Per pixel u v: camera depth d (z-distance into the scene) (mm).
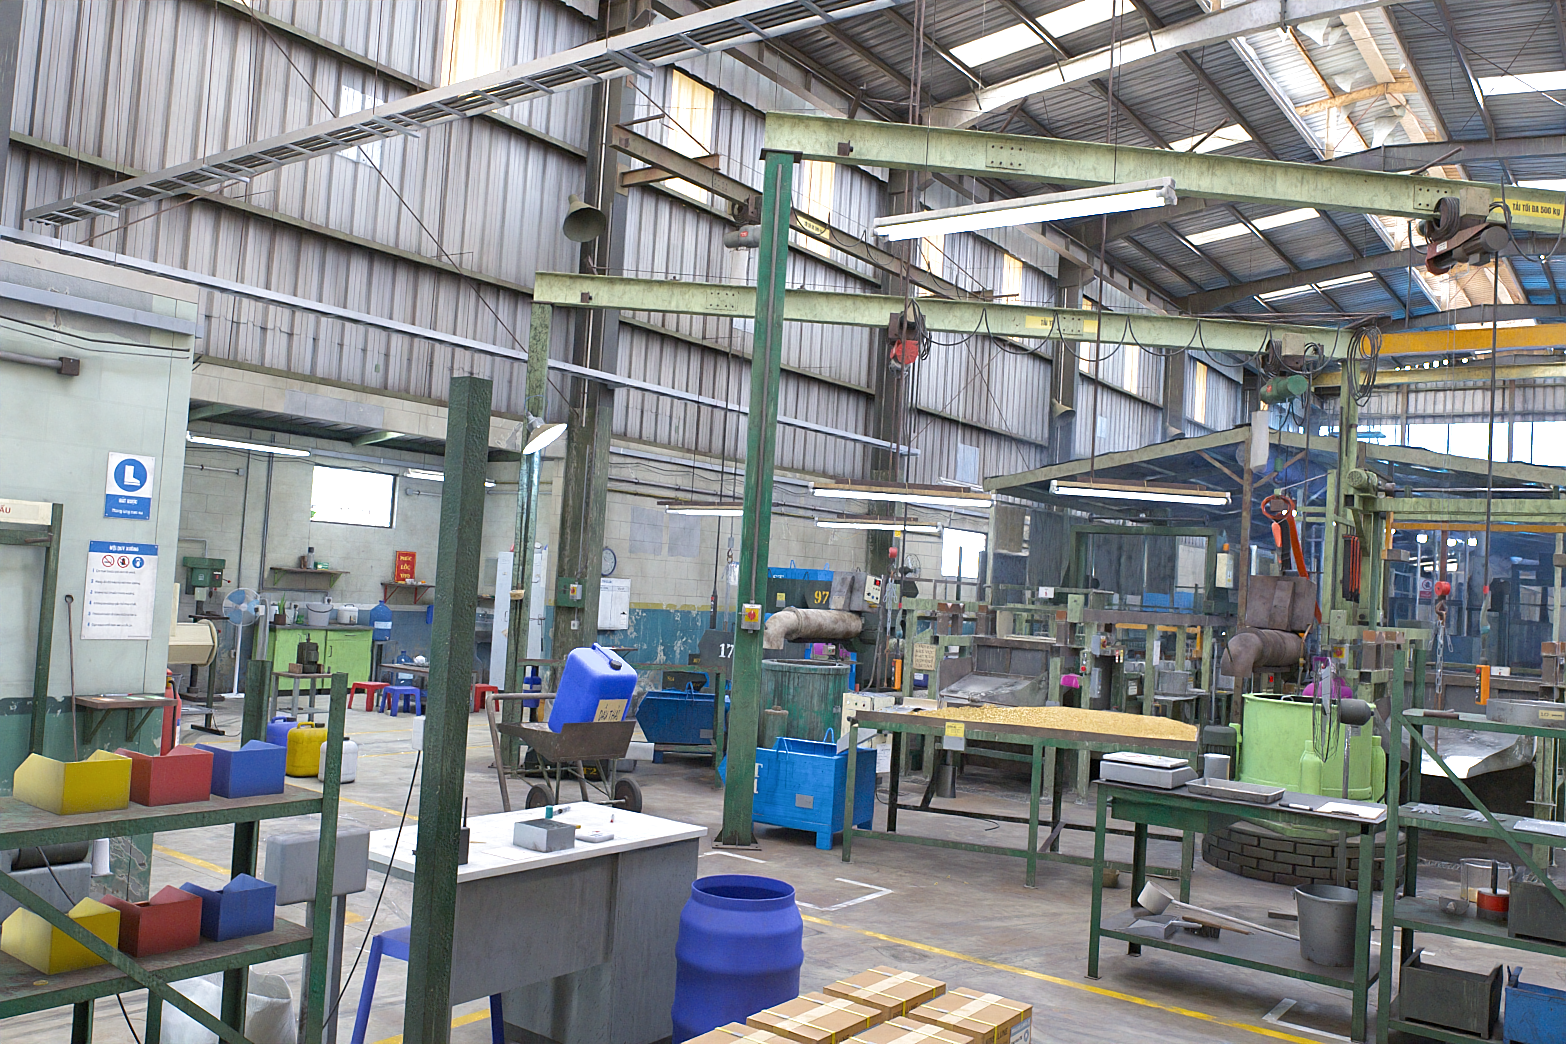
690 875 4288
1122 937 5299
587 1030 4026
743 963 3846
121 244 9694
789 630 10665
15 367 5008
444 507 3310
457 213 12279
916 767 11326
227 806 2548
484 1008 4536
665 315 14768
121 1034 4056
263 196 10618
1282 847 7474
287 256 10818
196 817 2477
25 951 2398
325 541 14957
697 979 3886
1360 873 4768
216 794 2654
